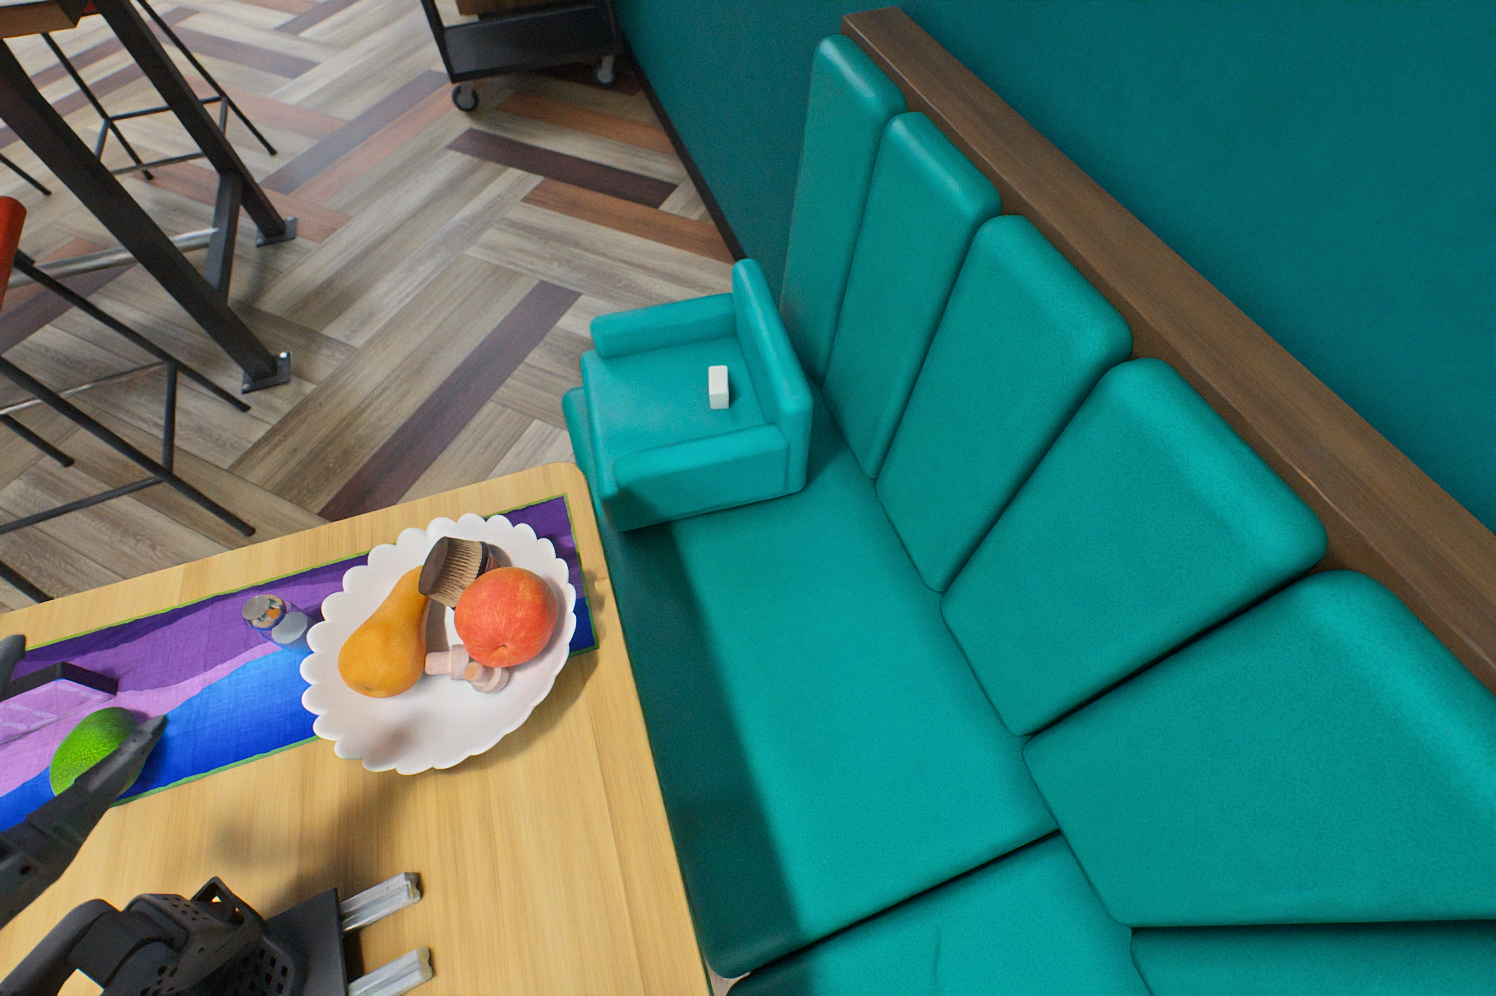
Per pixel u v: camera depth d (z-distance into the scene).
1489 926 0.383
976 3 0.729
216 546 1.518
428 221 2.195
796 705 0.862
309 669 0.550
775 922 0.731
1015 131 0.681
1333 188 0.454
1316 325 0.490
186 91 1.787
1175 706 0.541
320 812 0.538
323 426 1.712
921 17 0.829
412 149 2.440
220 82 2.738
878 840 0.774
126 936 0.366
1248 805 0.497
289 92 2.685
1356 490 0.433
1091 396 0.551
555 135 2.484
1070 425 0.582
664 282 2.013
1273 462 0.458
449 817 0.535
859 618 0.927
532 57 2.520
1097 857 0.690
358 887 0.509
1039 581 0.670
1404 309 0.435
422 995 0.471
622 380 1.036
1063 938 0.720
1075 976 0.702
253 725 0.576
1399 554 0.407
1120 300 0.544
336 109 2.607
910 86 0.739
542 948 0.486
